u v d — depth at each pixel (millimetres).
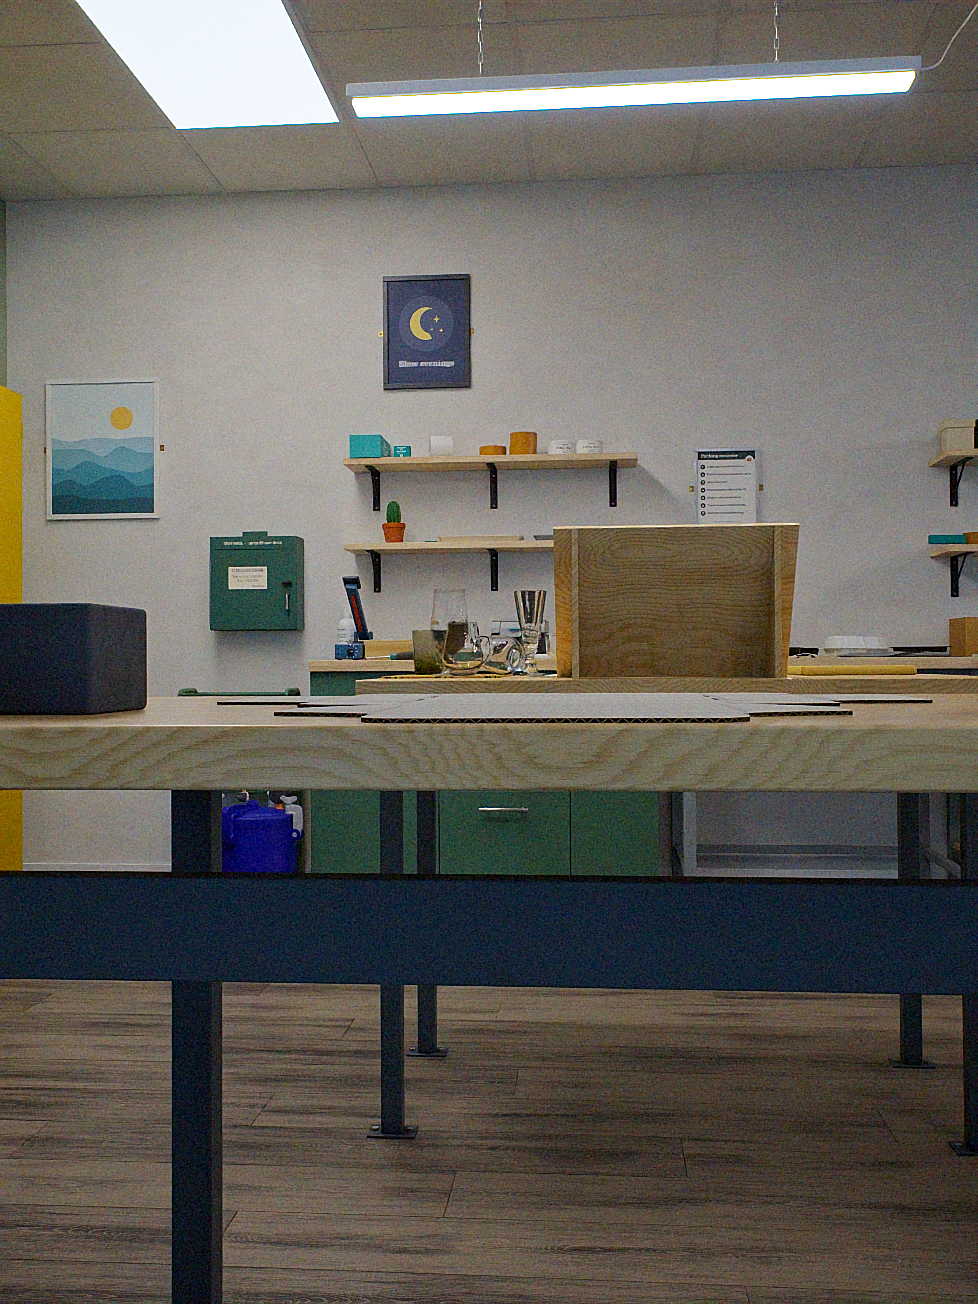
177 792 1252
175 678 5122
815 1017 3230
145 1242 2002
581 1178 2236
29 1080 2782
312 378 5086
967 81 4183
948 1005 3338
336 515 5070
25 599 5182
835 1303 1802
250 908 743
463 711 805
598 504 4977
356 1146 2389
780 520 4913
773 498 4917
